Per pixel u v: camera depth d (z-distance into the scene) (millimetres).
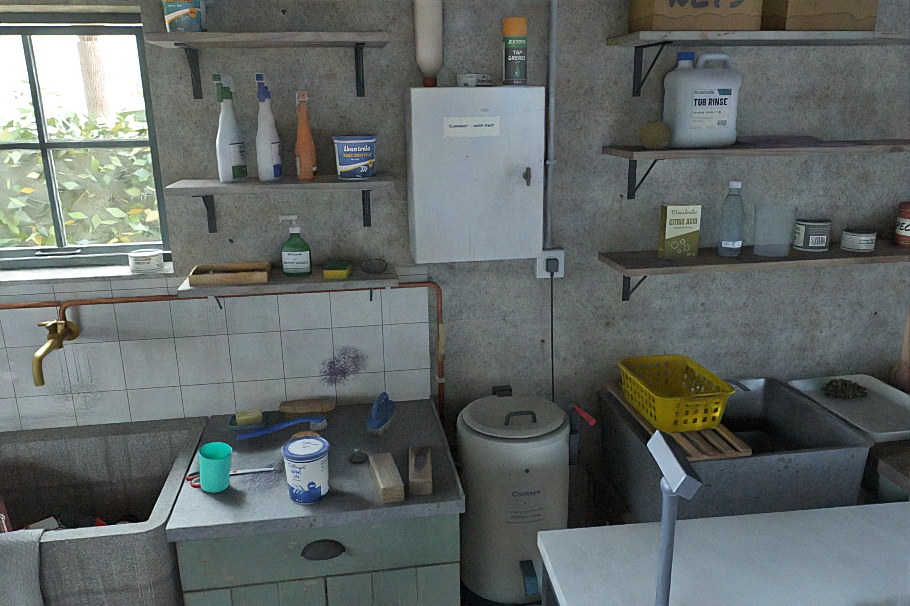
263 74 1803
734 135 2010
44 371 2059
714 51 2122
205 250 2045
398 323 2188
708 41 1927
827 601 1365
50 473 2046
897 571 1448
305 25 1926
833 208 2324
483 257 1990
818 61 2181
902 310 2472
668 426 1941
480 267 2189
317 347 2168
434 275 2173
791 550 1519
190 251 2040
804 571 1452
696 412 2071
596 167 2161
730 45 2094
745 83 2163
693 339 2374
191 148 1965
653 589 1405
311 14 1921
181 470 1848
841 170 2292
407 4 1952
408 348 2215
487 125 1892
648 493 1975
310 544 1703
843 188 2310
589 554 1515
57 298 2009
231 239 2049
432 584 1791
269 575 1711
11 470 2026
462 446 2020
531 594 1969
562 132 2116
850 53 2190
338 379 2207
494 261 2191
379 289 2149
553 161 2107
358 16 1941
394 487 1673
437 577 1787
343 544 1720
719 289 2339
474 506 2024
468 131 1888
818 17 1907
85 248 2138
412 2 1953
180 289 1861
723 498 1909
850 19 1924
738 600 1371
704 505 1906
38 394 2074
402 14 1957
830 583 1415
